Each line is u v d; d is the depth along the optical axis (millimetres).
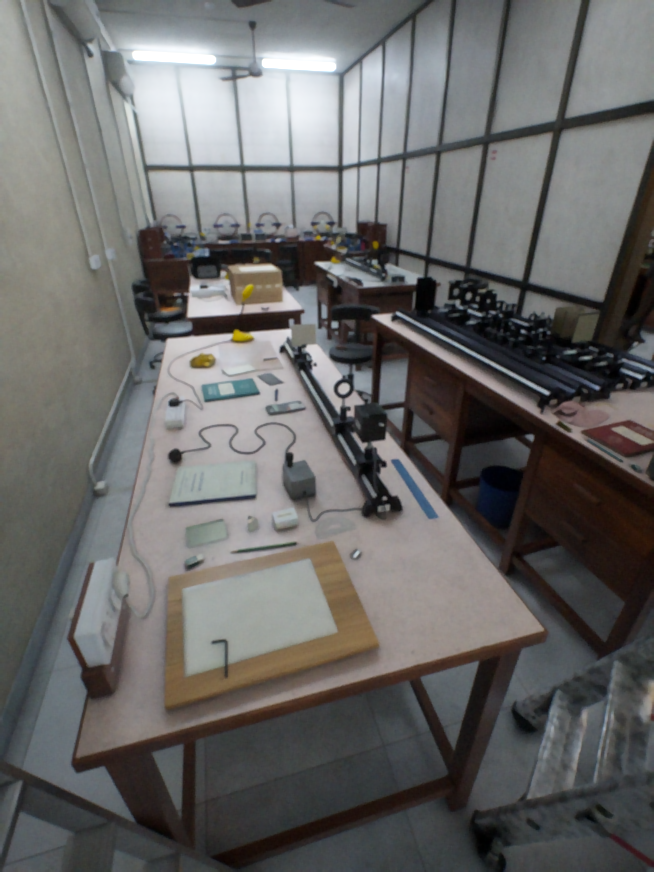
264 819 1305
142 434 3416
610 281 3125
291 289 8627
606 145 3042
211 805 1335
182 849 933
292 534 1130
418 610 921
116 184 4937
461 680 1671
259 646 824
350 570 1020
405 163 5971
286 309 3355
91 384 2984
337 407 1803
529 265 3891
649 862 934
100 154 4310
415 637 865
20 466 1848
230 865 1111
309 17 5351
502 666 945
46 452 2122
